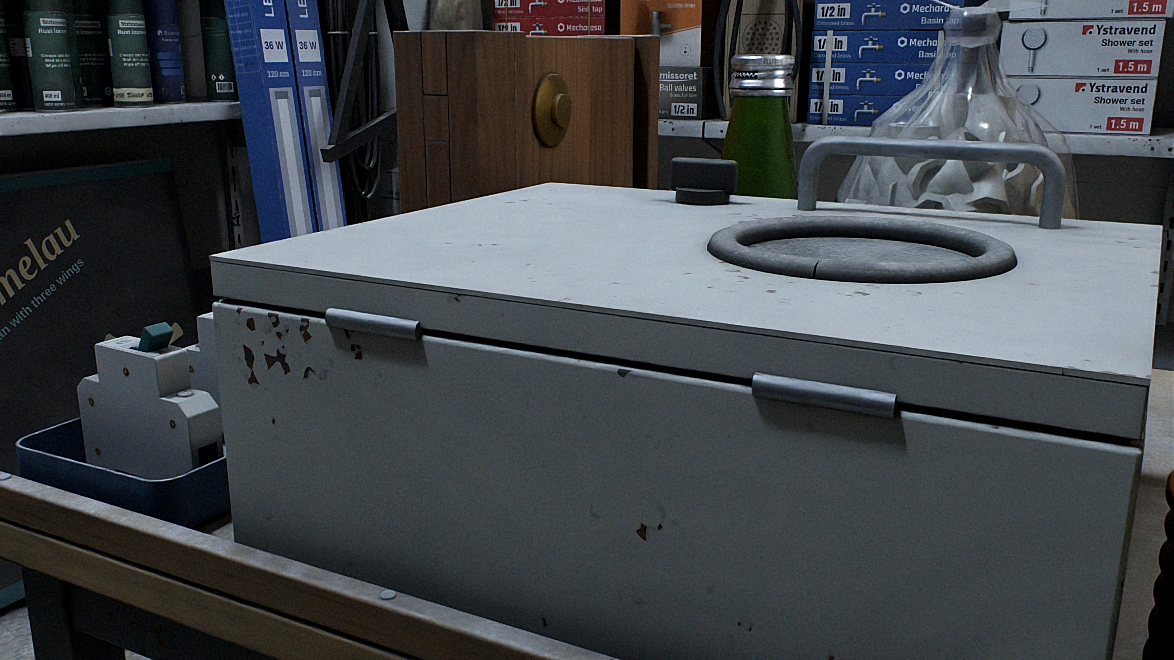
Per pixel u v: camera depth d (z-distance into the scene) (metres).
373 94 2.206
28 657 1.722
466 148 0.619
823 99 1.912
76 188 1.981
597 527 0.340
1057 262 0.389
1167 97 1.879
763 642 0.320
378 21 2.668
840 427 0.292
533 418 0.343
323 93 2.109
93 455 0.515
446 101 0.618
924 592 0.292
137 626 0.474
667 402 0.317
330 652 0.388
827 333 0.292
